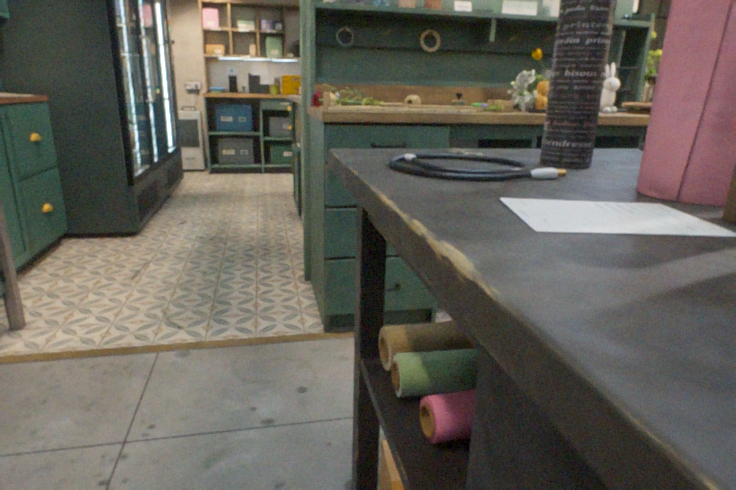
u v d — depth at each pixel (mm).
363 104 2007
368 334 865
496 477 300
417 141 1893
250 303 2337
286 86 5615
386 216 449
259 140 6206
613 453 162
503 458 290
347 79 2361
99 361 1818
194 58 5818
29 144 2643
